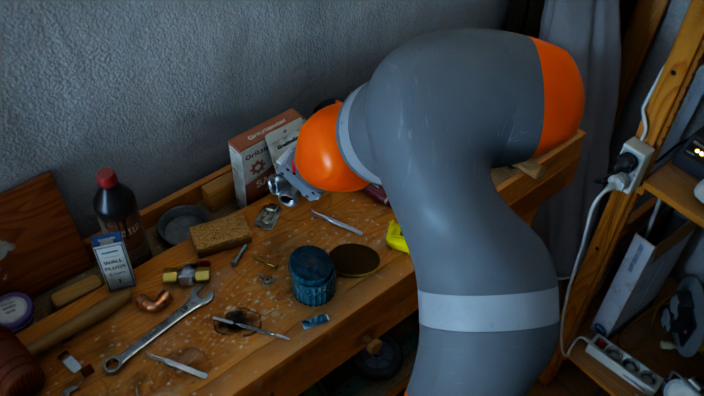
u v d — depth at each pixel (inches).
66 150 52.35
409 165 25.54
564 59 27.12
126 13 48.91
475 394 25.72
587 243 81.95
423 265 26.98
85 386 48.44
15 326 50.80
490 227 25.67
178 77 55.11
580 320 76.53
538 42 26.97
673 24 74.44
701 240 84.62
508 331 25.64
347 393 67.17
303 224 58.40
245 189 58.71
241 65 58.67
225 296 53.55
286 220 58.64
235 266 55.23
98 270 57.09
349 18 63.62
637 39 76.72
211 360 49.98
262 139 56.62
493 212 25.86
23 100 47.71
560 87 26.52
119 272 52.16
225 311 52.67
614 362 78.04
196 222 60.49
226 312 52.62
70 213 56.16
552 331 26.54
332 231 57.99
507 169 62.74
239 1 54.66
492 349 25.66
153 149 57.91
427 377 26.89
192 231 56.14
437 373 26.50
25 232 52.55
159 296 52.33
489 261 25.60
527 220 65.40
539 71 26.13
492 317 25.66
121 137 55.06
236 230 56.32
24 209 51.83
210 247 55.40
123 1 48.24
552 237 81.25
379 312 55.95
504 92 25.50
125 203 51.97
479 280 25.69
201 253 55.40
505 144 26.37
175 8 51.29
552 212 79.77
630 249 71.57
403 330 73.24
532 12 76.47
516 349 25.71
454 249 25.80
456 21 74.79
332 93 68.42
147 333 50.92
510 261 25.73
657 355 80.46
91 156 54.25
